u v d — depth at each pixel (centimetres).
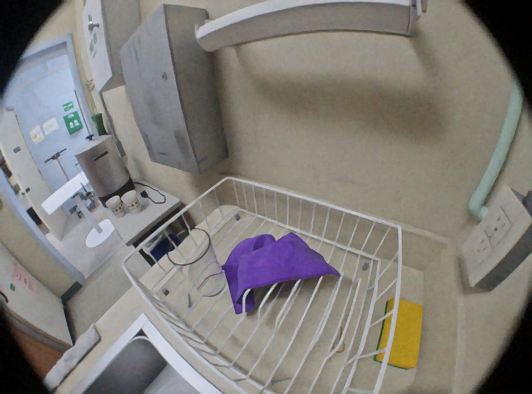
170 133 35.5
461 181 18.0
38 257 73.9
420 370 13.9
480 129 12.5
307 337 23.8
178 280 33.8
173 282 33.4
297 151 33.6
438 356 12.3
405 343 17.3
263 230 44.0
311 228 37.4
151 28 20.1
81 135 206.4
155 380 26.9
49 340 44.3
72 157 202.6
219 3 21.1
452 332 12.3
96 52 30.1
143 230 63.7
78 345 17.8
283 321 26.5
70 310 91.7
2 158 109.4
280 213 43.7
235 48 26.4
